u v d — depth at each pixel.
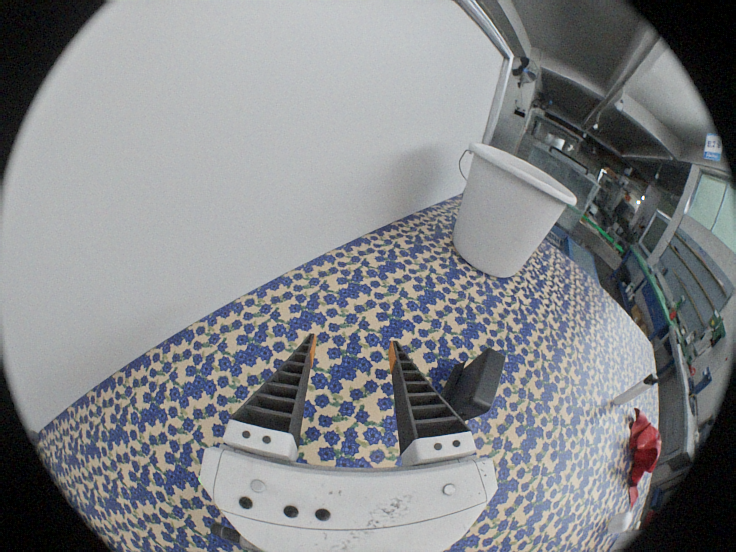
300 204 0.369
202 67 0.122
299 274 0.444
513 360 0.353
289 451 0.076
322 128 0.301
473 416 0.222
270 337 0.337
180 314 0.289
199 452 0.177
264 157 0.267
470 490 0.057
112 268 0.158
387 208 0.572
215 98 0.163
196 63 0.113
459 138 0.614
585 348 0.376
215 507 0.123
